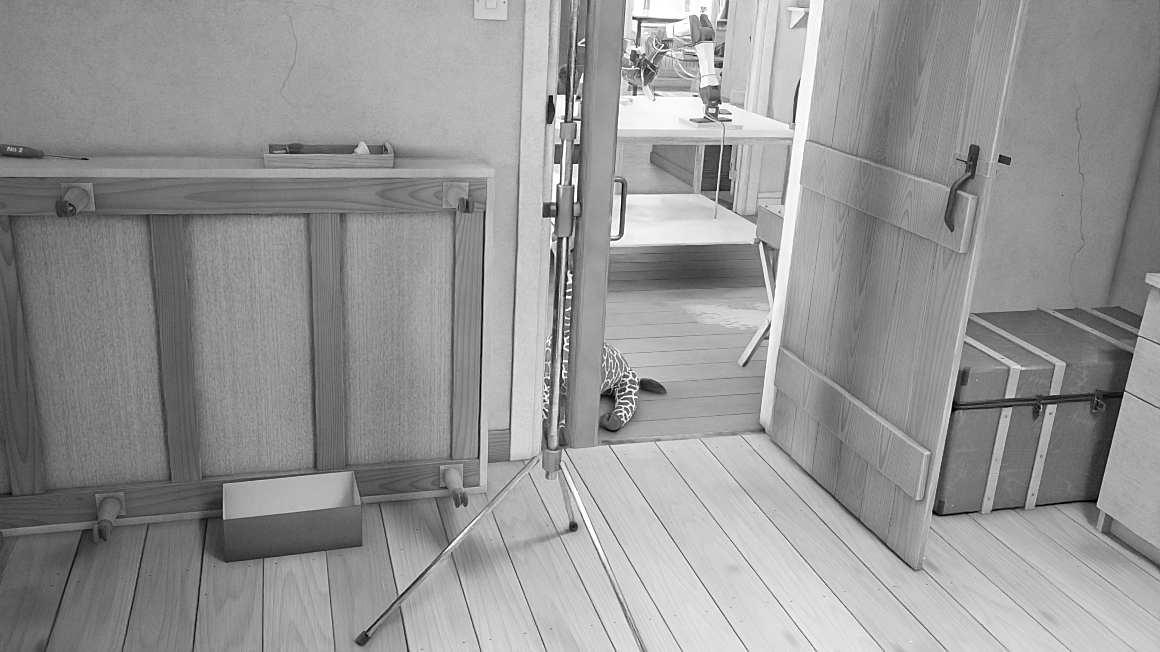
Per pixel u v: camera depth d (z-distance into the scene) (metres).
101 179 2.355
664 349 4.053
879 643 2.348
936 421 2.512
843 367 2.888
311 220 2.517
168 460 2.638
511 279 2.907
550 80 2.752
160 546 2.560
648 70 4.849
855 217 2.794
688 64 12.556
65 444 2.554
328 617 2.326
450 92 2.690
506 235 2.860
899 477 2.630
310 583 2.445
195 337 2.554
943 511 2.901
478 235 2.645
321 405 2.680
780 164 6.294
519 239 2.860
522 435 3.064
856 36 2.748
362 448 2.773
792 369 3.114
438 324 2.716
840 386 2.908
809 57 3.026
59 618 2.277
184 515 2.673
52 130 2.466
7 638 2.206
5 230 2.340
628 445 3.230
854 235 2.803
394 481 2.805
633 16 10.889
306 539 2.551
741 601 2.471
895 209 2.586
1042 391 2.854
